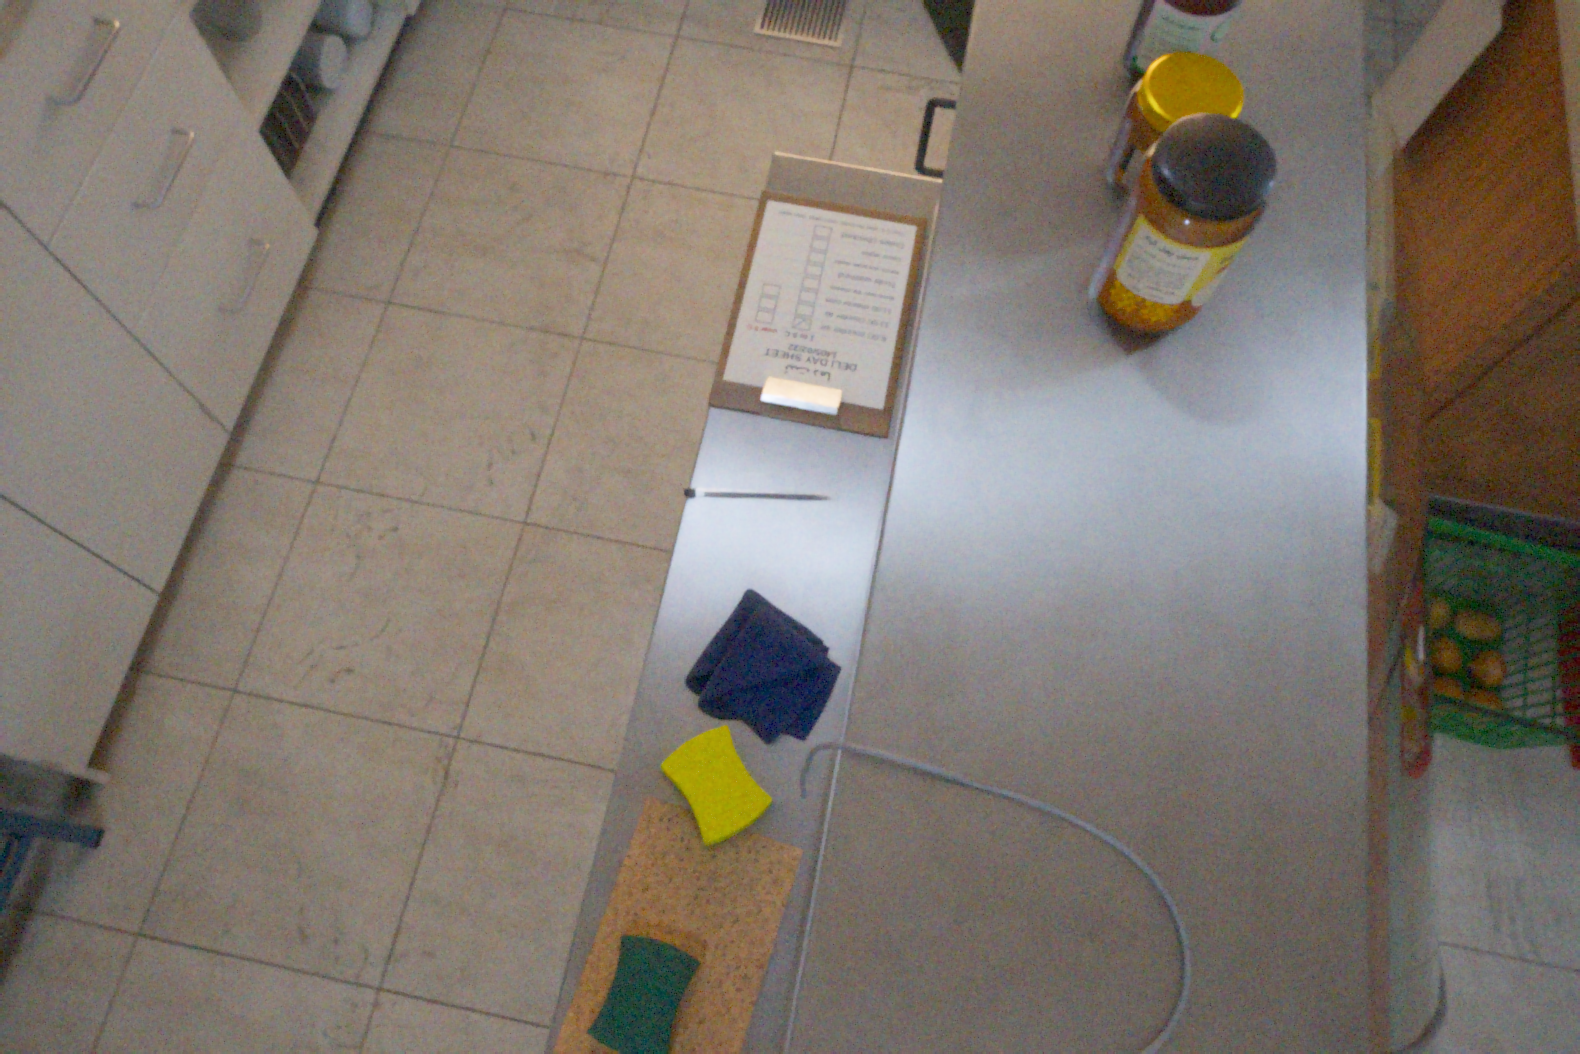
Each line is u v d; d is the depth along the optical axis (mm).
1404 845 1850
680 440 2113
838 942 658
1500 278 1456
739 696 1019
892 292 1205
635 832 985
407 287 2233
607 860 979
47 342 1506
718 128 2401
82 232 1532
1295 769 702
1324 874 678
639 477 2082
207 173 1780
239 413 2119
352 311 2209
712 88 2443
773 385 1149
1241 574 751
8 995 1726
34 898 1781
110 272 1602
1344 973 656
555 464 2089
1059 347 817
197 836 1822
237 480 2066
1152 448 787
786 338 1180
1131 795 694
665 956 921
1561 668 1960
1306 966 658
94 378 1611
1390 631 1987
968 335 819
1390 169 1856
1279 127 900
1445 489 1832
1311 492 776
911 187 1265
